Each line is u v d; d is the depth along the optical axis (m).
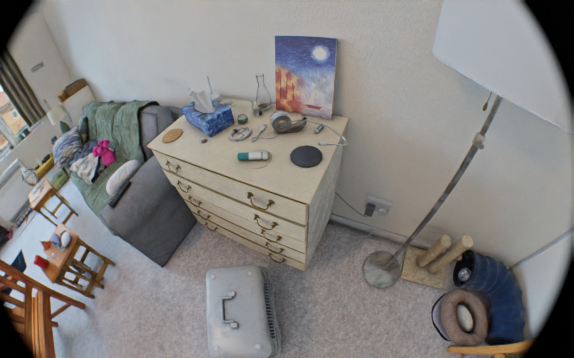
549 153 0.378
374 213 1.162
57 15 1.084
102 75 1.507
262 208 0.664
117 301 1.040
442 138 0.656
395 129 0.751
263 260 1.253
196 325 0.974
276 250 0.974
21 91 1.299
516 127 0.431
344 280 1.109
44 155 1.949
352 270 1.144
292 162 0.651
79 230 1.472
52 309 0.897
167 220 1.199
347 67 0.672
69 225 1.520
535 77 0.133
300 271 1.183
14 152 1.476
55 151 1.348
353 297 1.030
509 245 0.732
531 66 0.131
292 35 0.669
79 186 1.233
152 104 1.211
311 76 0.721
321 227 1.036
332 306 1.013
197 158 0.712
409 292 0.979
